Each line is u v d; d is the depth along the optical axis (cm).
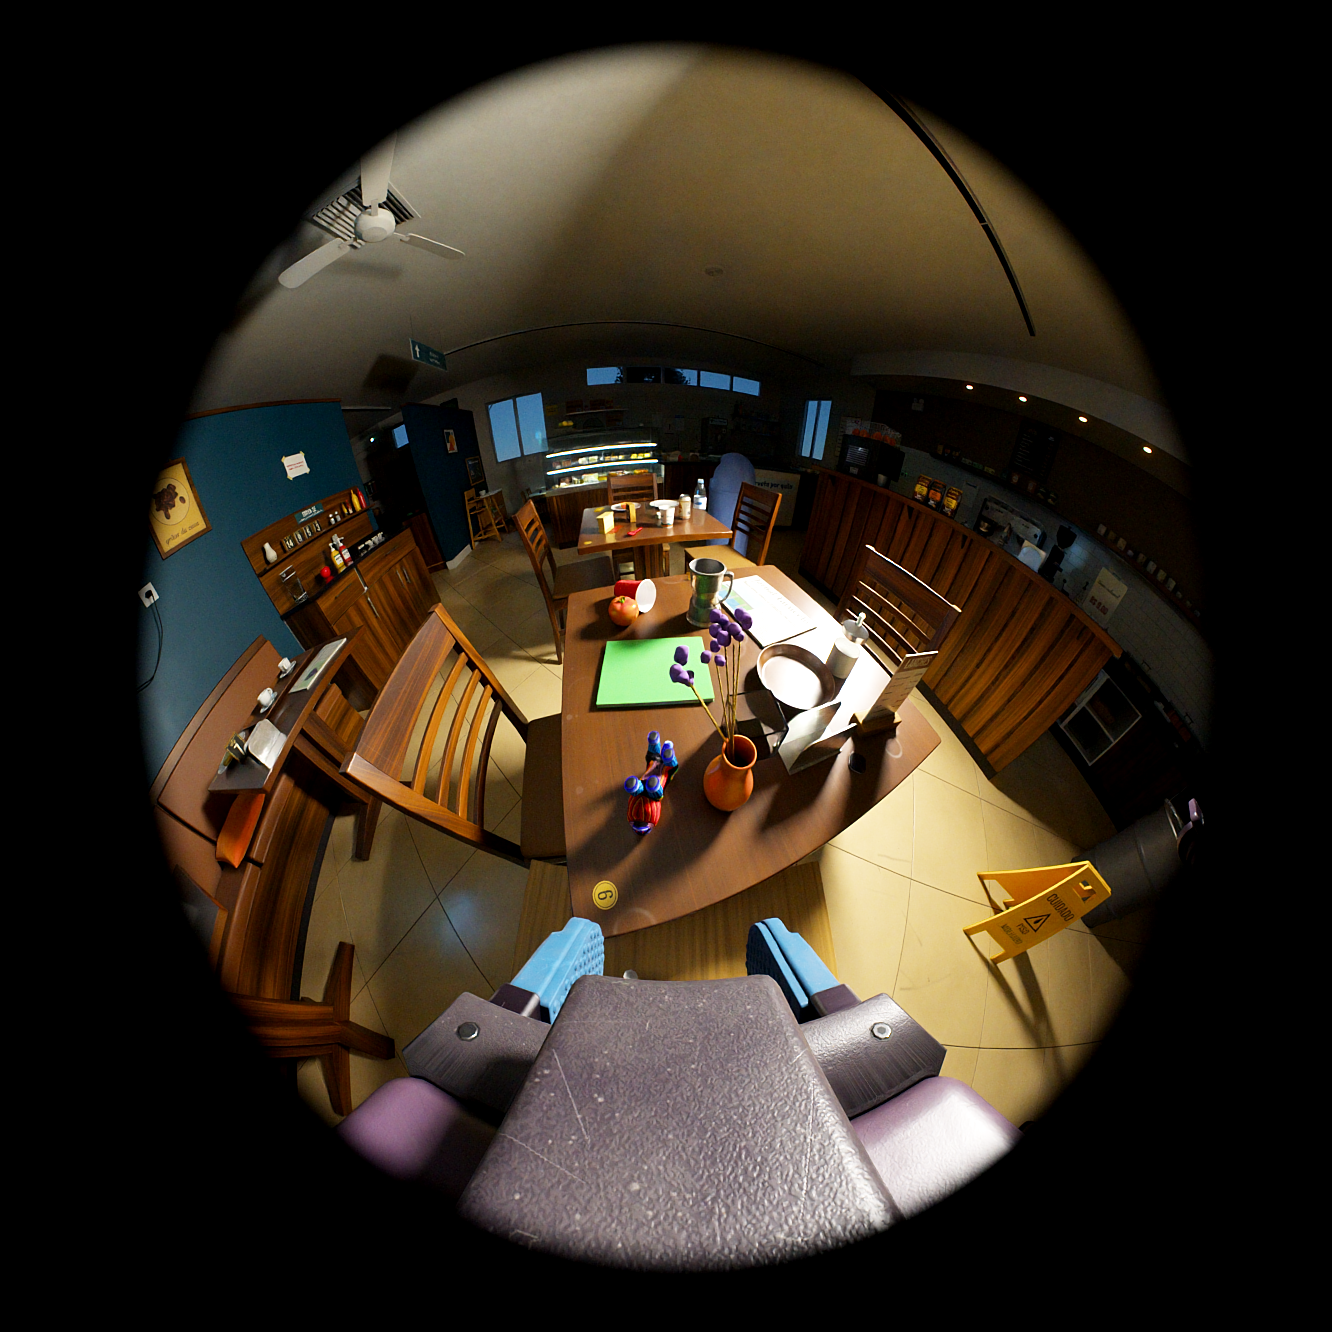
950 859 69.9
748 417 451.9
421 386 195.9
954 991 31.3
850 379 278.5
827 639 62.2
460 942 52.7
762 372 395.3
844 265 73.5
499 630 187.1
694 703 47.8
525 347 221.5
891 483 286.6
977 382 95.1
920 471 235.2
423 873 65.8
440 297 70.3
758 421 476.5
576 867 27.8
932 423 191.3
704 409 439.1
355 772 18.5
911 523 128.1
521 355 242.5
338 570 89.2
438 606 45.3
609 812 33.6
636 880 27.4
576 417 385.4
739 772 27.0
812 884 33.4
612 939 28.4
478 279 73.4
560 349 260.0
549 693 143.9
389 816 77.2
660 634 62.0
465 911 61.5
